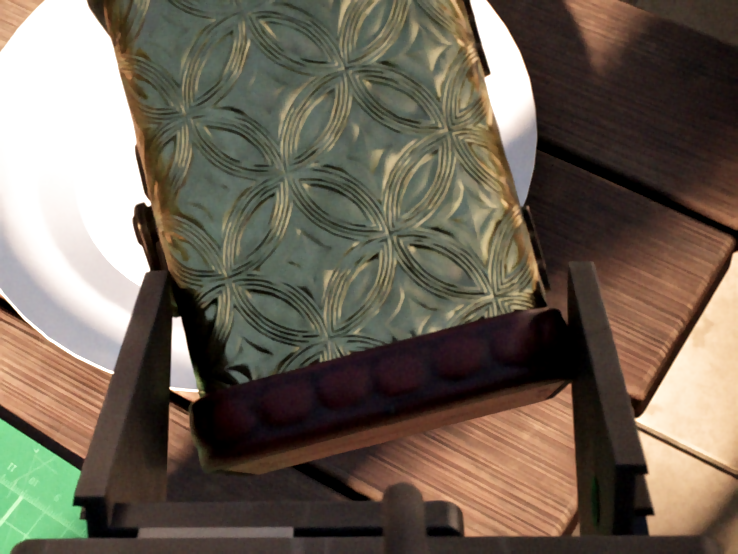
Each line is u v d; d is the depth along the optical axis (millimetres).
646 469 244
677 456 1319
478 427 550
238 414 299
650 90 606
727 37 1508
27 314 570
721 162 588
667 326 559
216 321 303
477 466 544
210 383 304
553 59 618
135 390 275
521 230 303
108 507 248
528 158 575
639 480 259
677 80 607
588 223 582
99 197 607
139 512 250
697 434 1326
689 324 564
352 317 298
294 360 299
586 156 597
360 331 298
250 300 302
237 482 552
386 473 546
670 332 558
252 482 551
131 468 269
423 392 294
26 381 581
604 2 628
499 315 296
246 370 301
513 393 301
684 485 1307
